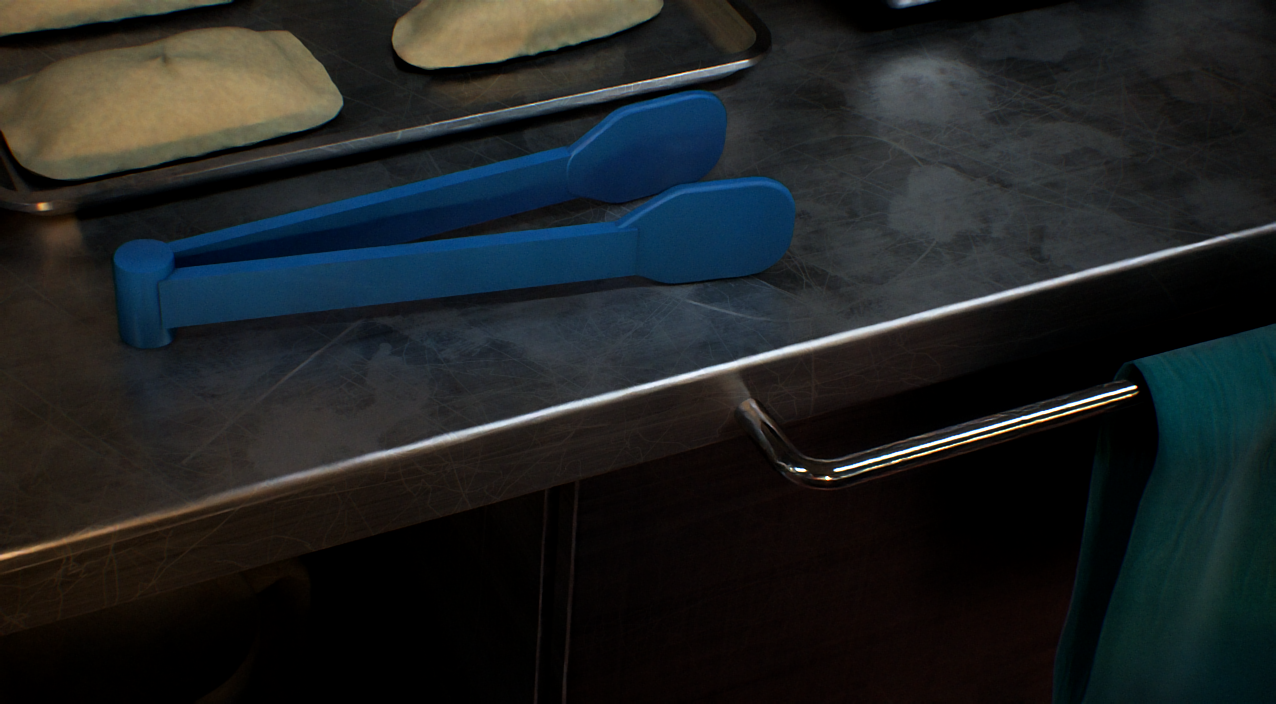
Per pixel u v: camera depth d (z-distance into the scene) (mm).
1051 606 1117
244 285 853
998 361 940
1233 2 1113
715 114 945
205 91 956
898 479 1005
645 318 892
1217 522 954
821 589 1028
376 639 1259
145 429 824
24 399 833
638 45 1045
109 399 836
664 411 871
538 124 993
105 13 1028
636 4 1054
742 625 1019
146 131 944
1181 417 908
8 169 941
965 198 969
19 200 897
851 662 1072
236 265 852
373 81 1009
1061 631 1134
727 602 1005
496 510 1011
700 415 881
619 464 878
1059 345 951
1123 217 965
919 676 1104
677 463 935
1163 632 982
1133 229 959
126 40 1023
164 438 821
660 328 888
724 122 950
